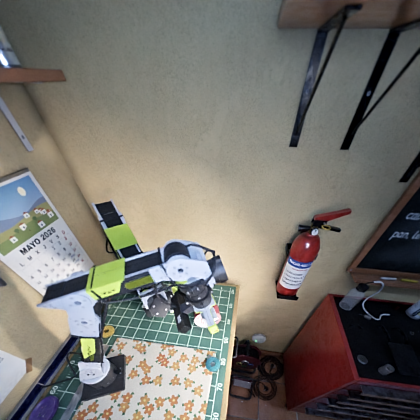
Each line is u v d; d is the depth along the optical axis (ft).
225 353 2.438
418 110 1.470
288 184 1.997
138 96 1.630
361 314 2.707
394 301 2.892
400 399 2.146
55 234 2.106
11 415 1.877
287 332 4.392
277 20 1.251
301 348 3.792
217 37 1.336
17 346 1.882
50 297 1.096
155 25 1.334
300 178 1.939
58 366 2.335
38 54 1.521
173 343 2.516
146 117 1.732
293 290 2.747
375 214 2.108
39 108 1.791
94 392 2.064
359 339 2.479
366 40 1.263
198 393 2.122
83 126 1.852
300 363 3.748
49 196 2.010
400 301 3.103
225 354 2.429
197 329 2.661
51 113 1.808
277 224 2.362
